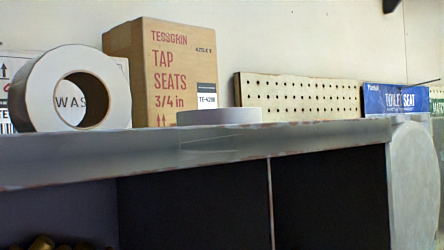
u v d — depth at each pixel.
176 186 0.449
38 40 0.509
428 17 1.300
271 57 0.795
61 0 0.530
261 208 0.351
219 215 0.395
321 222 0.552
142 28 0.472
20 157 0.213
